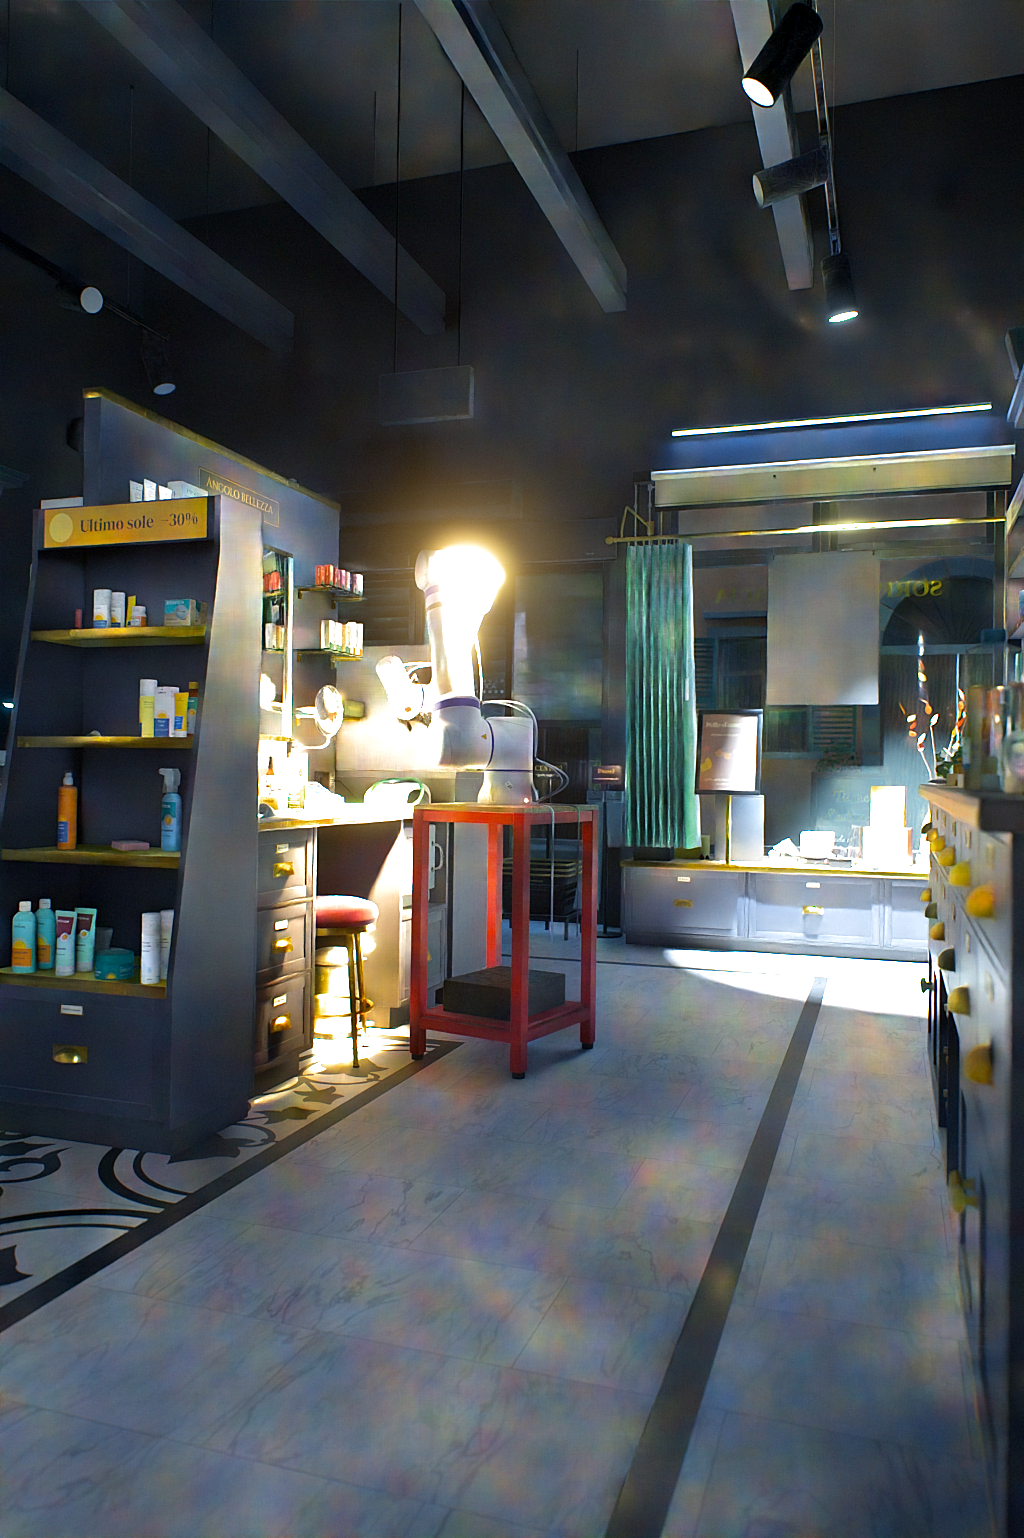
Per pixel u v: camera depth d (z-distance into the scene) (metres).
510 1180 2.475
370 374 7.144
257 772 2.909
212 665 2.712
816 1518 1.362
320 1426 1.538
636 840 5.846
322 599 4.356
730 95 6.152
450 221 6.982
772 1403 1.610
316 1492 1.398
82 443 6.947
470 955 4.502
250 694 2.874
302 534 4.203
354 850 3.943
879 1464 1.471
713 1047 3.709
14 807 2.848
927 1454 1.494
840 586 6.113
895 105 6.135
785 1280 2.004
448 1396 1.617
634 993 4.602
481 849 4.612
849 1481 1.435
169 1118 2.569
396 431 7.077
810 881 5.602
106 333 7.360
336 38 5.719
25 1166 2.520
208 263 6.409
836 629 6.116
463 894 4.422
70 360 7.040
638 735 5.790
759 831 5.933
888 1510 1.379
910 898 5.452
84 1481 1.413
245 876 2.859
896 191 6.126
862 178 6.185
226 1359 1.709
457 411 5.289
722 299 6.424
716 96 6.163
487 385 6.883
